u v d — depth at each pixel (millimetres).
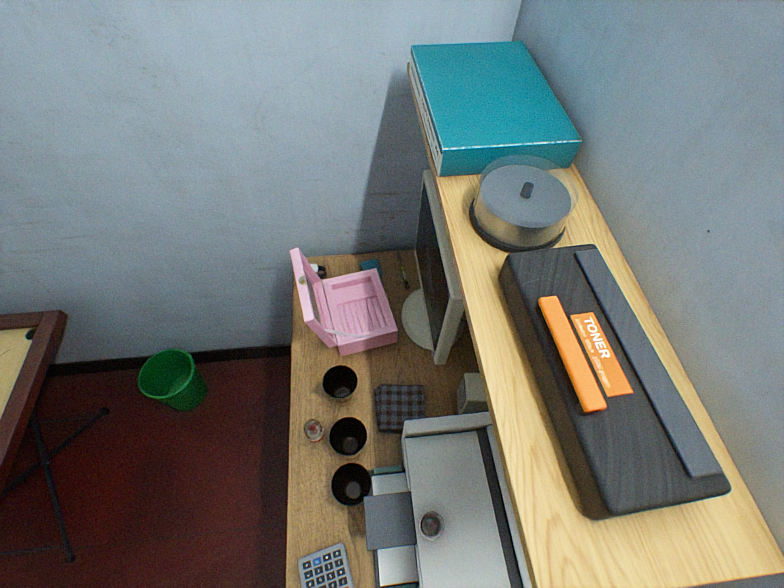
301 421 1037
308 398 1070
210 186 1088
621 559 363
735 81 379
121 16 750
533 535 371
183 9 751
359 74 886
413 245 1384
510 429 423
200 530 1539
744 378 394
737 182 385
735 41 376
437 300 928
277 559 1495
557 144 606
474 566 739
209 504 1587
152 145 971
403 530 767
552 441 417
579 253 479
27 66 801
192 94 882
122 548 1502
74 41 775
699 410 439
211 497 1601
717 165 405
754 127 365
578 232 576
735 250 393
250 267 1386
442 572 733
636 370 401
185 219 1175
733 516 384
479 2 796
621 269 542
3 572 1453
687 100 434
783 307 352
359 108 951
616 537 372
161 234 1214
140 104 887
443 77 691
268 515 1572
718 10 391
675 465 358
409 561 863
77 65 810
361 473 911
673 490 347
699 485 349
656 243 495
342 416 1046
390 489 938
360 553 885
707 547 370
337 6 775
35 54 785
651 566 361
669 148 463
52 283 1342
